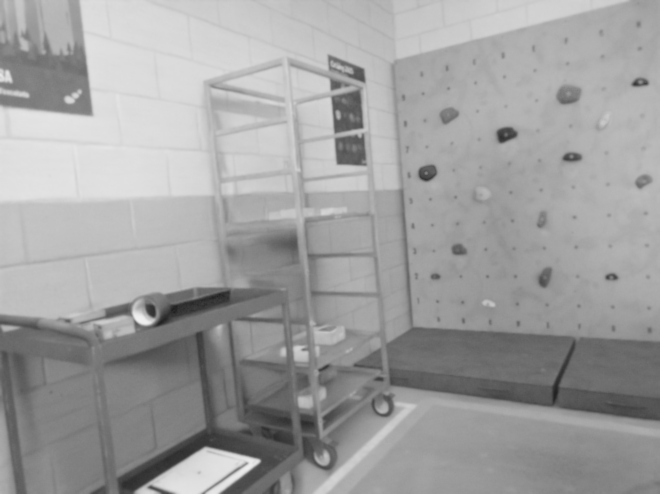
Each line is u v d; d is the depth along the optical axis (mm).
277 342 2652
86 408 1751
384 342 2569
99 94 1829
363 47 3567
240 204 2444
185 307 1632
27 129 1612
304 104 2928
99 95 1829
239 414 2286
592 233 3275
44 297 1642
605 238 3238
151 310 1644
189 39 2203
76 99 1749
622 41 3070
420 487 1920
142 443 1938
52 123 1681
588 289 3325
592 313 3328
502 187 3547
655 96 3012
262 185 2587
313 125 3006
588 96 3200
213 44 2322
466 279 3760
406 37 3980
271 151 2658
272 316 2624
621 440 2144
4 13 1560
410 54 3975
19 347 1393
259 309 1712
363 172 2522
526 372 2718
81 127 1767
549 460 2034
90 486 1758
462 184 3697
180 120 2144
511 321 3617
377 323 3623
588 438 2184
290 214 2144
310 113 2978
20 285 1581
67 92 1723
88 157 1786
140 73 1980
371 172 2501
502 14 3578
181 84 2154
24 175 1600
